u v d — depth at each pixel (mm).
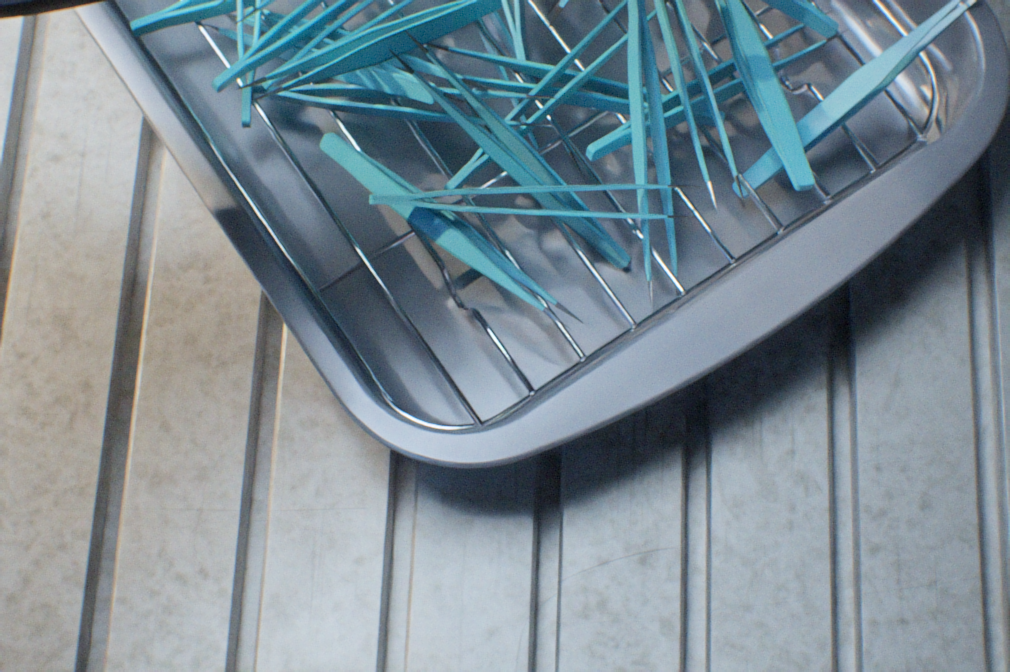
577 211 721
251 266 704
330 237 759
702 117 748
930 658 695
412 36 716
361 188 766
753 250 736
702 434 740
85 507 722
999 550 721
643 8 717
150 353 744
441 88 741
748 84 740
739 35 743
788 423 728
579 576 708
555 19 792
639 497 719
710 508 717
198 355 743
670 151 769
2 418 735
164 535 717
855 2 788
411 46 749
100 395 738
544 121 775
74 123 781
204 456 728
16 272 757
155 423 733
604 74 783
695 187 763
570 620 702
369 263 735
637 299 747
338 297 749
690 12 792
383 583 710
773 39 758
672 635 700
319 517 719
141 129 779
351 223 761
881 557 708
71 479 726
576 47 743
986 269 758
